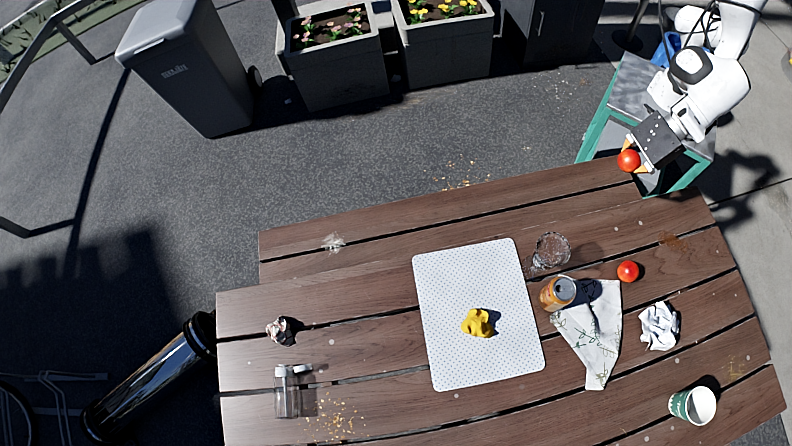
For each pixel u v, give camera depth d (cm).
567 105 196.0
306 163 195.9
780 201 152.5
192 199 194.9
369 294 87.3
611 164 128.1
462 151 188.4
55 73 312.4
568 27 183.4
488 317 78.3
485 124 194.9
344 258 123.1
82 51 279.0
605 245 85.7
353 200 182.3
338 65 183.7
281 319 83.9
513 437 69.0
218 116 196.0
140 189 204.5
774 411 59.0
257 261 173.0
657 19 229.6
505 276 85.2
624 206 89.7
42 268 187.5
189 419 140.0
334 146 198.9
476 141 190.4
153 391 127.5
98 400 126.1
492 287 84.4
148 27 135.8
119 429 123.5
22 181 233.2
